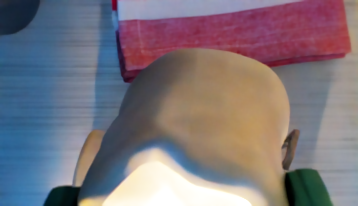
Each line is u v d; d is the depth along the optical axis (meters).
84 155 0.298
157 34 0.353
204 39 0.353
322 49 0.344
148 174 0.152
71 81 0.369
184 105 0.166
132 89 0.200
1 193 0.372
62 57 0.368
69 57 0.368
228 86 0.177
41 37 0.368
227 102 0.169
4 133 0.370
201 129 0.153
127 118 0.175
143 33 0.352
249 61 0.190
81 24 0.367
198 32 0.354
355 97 0.368
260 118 0.175
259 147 0.158
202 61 0.186
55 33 0.367
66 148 0.370
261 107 0.180
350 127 0.369
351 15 0.366
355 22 0.366
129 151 0.151
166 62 0.192
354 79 0.368
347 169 0.370
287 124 0.203
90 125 0.370
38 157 0.371
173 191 0.154
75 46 0.368
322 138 0.369
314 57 0.348
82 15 0.367
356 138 0.369
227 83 0.178
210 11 0.357
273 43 0.348
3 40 0.368
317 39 0.346
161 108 0.163
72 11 0.367
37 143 0.370
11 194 0.372
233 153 0.146
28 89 0.369
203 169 0.141
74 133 0.370
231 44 0.352
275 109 0.189
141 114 0.165
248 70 0.187
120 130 0.170
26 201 0.372
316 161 0.370
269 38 0.349
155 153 0.148
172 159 0.145
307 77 0.368
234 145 0.149
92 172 0.158
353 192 0.371
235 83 0.180
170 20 0.354
